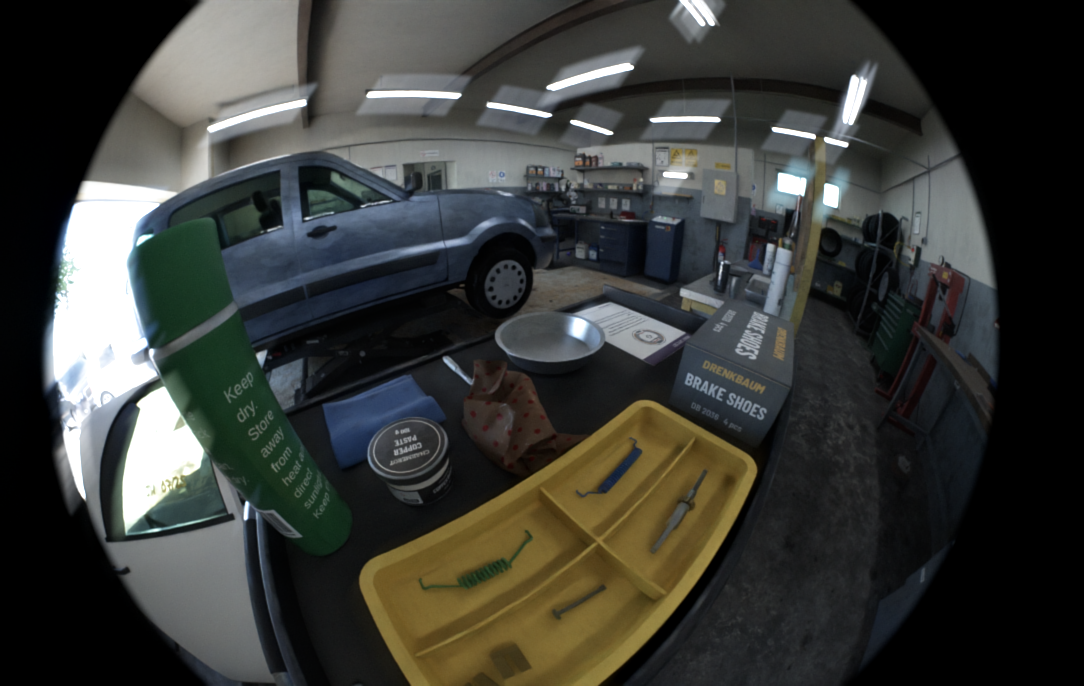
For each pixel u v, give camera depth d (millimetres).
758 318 329
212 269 77
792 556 625
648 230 3821
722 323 314
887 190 1584
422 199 1663
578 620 121
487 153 5631
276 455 115
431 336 2543
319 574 130
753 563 682
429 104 4086
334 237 1376
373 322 1789
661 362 395
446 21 1594
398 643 86
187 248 59
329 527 147
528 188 6588
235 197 1412
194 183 1566
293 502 122
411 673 70
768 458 190
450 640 97
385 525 184
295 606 95
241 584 272
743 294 978
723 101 2982
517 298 2444
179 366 62
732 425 252
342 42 1424
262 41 731
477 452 263
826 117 1729
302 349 1469
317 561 140
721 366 249
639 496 208
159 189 931
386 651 91
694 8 885
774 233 4427
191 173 1459
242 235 3030
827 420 1258
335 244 1393
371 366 2130
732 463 204
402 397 327
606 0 1205
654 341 450
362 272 1522
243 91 1293
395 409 302
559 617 119
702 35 1420
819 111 1708
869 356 1867
